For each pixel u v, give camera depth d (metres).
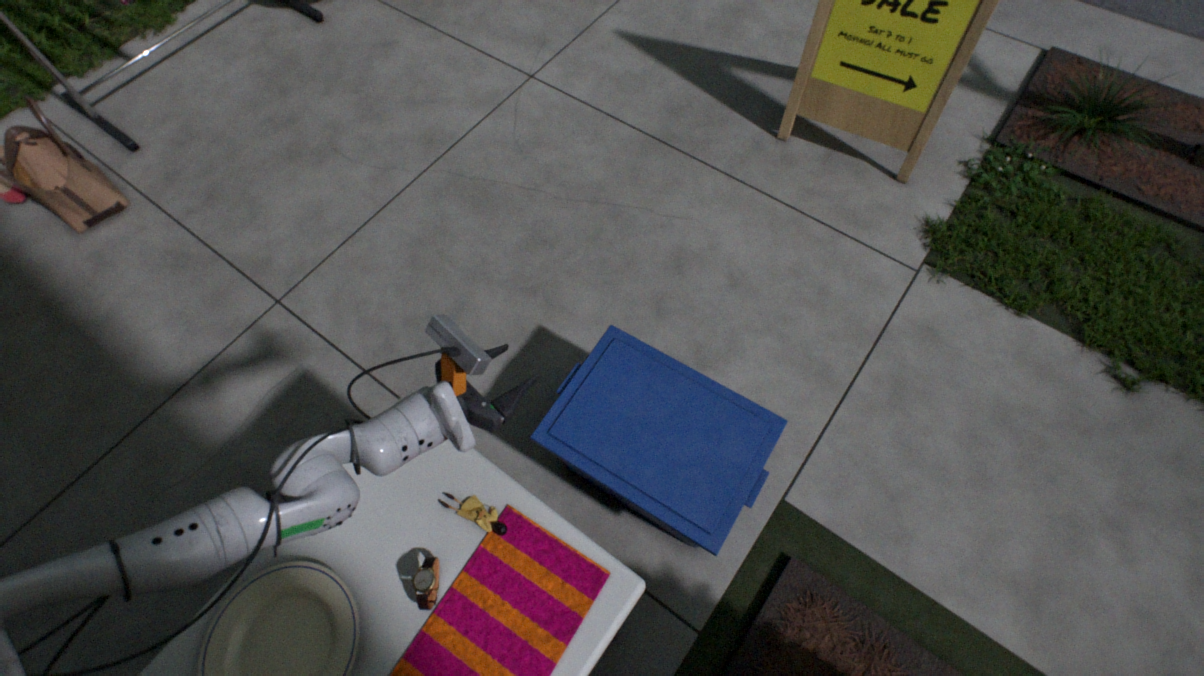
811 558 1.809
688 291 2.268
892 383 2.066
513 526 1.153
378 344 2.207
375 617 1.089
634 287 2.285
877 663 1.640
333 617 1.076
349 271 2.365
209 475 1.994
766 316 2.206
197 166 2.663
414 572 1.123
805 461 1.951
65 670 1.735
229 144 2.720
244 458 2.018
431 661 1.049
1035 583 1.754
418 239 2.427
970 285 2.212
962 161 2.525
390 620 1.086
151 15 3.143
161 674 1.057
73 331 2.278
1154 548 1.788
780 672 1.640
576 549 1.134
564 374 2.125
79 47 3.038
